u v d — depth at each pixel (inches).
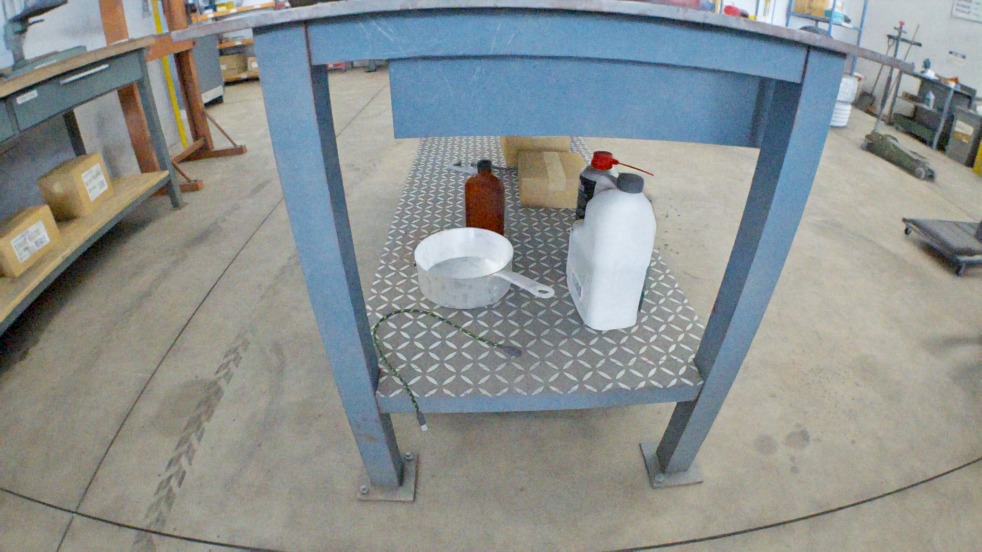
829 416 39.59
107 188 66.17
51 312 52.89
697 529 31.49
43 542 25.91
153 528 29.69
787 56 16.64
